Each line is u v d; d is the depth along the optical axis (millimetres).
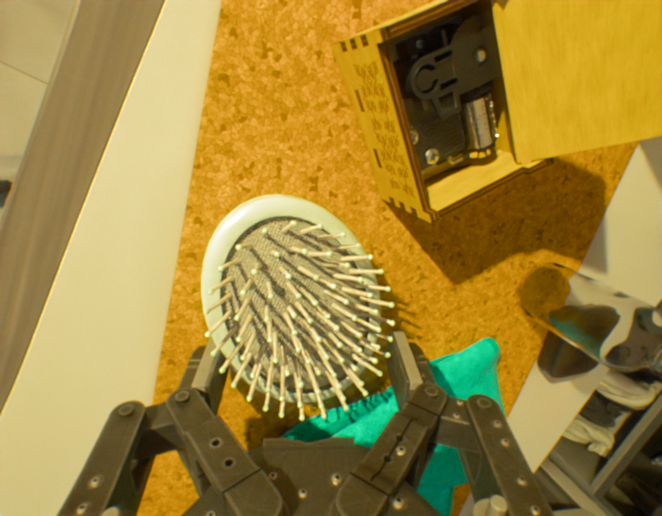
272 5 158
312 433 221
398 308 234
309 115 178
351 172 194
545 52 144
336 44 165
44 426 193
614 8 131
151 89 158
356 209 202
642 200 272
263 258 164
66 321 179
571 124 154
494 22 144
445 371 249
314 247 171
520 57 147
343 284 181
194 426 138
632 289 305
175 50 155
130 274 181
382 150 173
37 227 162
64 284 173
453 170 190
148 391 204
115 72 152
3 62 890
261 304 169
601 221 263
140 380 201
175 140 167
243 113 169
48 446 198
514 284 257
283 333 177
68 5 889
